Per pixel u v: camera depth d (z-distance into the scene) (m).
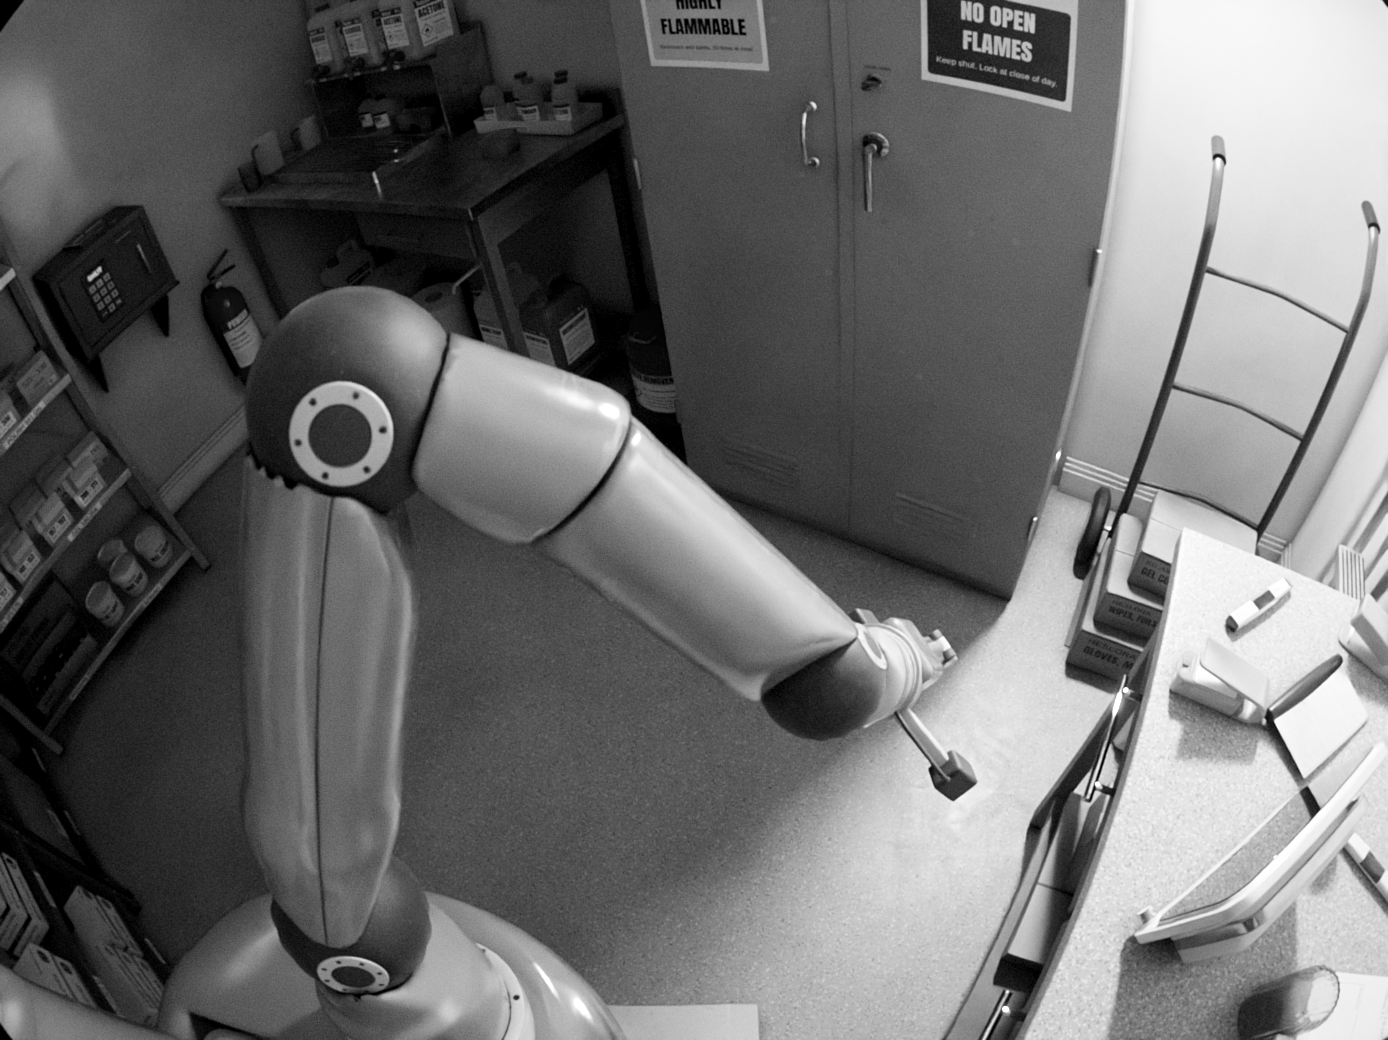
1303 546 1.558
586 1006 0.527
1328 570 1.330
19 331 1.613
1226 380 1.510
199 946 0.548
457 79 1.865
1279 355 1.372
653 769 1.656
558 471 0.297
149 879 1.490
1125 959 0.519
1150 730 0.661
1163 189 1.299
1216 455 1.663
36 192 1.476
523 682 1.835
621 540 0.321
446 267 2.795
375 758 0.332
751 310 1.591
